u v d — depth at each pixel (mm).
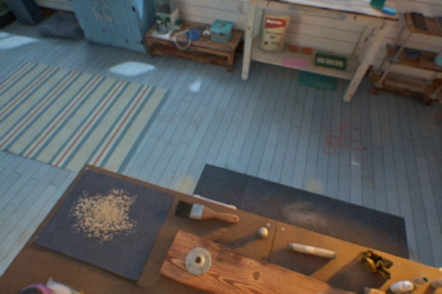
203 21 2884
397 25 2315
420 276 775
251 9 2119
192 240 818
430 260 1630
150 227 856
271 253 814
